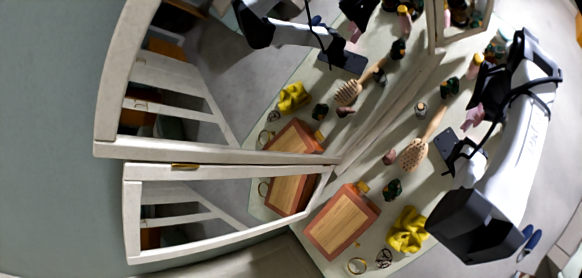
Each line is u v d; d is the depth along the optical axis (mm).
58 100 128
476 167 231
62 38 93
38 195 153
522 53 91
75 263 320
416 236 449
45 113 120
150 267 643
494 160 129
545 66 63
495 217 115
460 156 272
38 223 168
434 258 900
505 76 163
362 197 547
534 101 79
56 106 129
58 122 141
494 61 305
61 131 150
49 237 205
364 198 548
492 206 99
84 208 248
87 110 166
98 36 124
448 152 425
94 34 120
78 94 145
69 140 166
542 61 65
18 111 82
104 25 121
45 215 179
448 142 427
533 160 78
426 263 927
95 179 233
